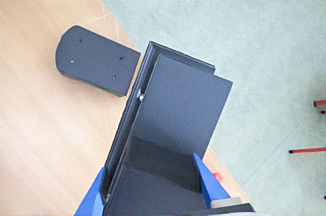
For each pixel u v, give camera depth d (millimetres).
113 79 527
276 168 1580
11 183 505
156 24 1401
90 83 523
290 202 1593
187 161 278
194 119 296
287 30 1697
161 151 278
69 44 504
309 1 1783
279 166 1588
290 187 1602
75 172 545
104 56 525
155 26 1398
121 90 531
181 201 206
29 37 537
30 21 540
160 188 203
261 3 1646
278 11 1686
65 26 562
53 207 526
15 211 504
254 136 1547
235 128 1509
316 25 1786
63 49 500
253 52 1594
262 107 1583
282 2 1703
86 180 550
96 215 181
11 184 505
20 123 519
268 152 1570
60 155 538
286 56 1677
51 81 544
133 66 544
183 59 382
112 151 397
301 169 1642
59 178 534
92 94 569
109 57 528
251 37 1599
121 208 203
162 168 223
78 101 558
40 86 536
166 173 216
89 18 580
